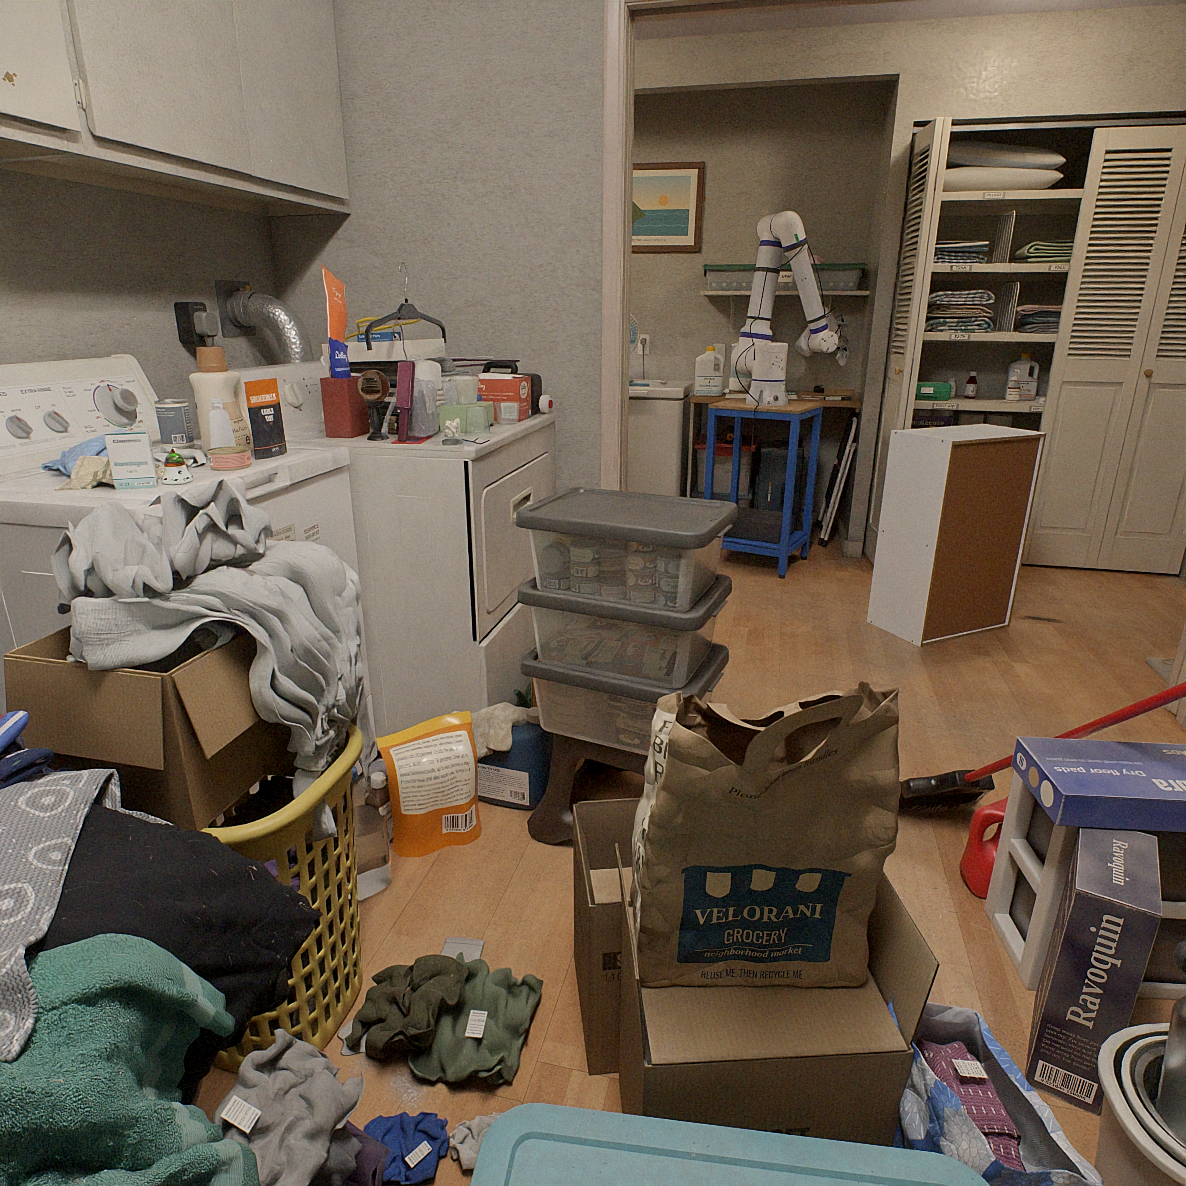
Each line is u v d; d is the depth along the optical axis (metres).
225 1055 1.313
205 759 1.106
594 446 2.622
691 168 4.298
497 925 1.658
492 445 2.009
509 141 2.377
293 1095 0.905
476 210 2.466
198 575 1.139
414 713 2.183
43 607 1.442
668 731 1.046
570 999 1.479
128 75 1.643
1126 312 3.556
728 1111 0.983
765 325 3.828
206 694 1.072
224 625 1.121
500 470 2.106
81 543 1.104
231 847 1.130
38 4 1.434
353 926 1.437
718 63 3.593
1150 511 3.798
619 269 2.413
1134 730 2.434
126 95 1.643
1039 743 1.444
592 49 2.243
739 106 4.163
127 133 1.654
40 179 1.818
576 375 2.559
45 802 0.865
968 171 3.664
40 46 1.446
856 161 4.117
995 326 4.211
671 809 0.916
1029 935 1.488
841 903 1.006
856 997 1.039
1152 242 3.445
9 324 1.776
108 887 0.798
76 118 1.533
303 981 1.286
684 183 4.337
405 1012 1.356
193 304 2.257
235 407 1.767
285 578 1.242
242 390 1.849
